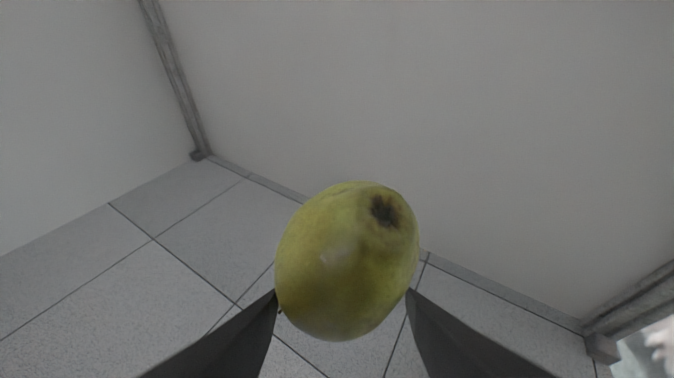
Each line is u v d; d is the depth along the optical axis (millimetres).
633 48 230
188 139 744
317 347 376
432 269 483
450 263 494
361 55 369
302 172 601
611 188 295
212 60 556
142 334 387
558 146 300
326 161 534
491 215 396
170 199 632
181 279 460
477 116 330
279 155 613
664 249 299
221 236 540
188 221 573
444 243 480
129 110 594
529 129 307
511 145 327
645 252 311
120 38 536
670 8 208
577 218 332
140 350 370
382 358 366
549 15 247
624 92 248
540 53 265
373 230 77
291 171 623
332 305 78
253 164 703
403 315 415
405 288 90
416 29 314
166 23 573
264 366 356
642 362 1030
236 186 676
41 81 462
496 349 69
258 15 428
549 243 370
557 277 393
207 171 729
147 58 589
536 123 300
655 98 239
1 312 410
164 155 700
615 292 357
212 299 432
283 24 411
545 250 379
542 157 315
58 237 533
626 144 267
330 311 78
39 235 533
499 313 419
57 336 383
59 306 419
